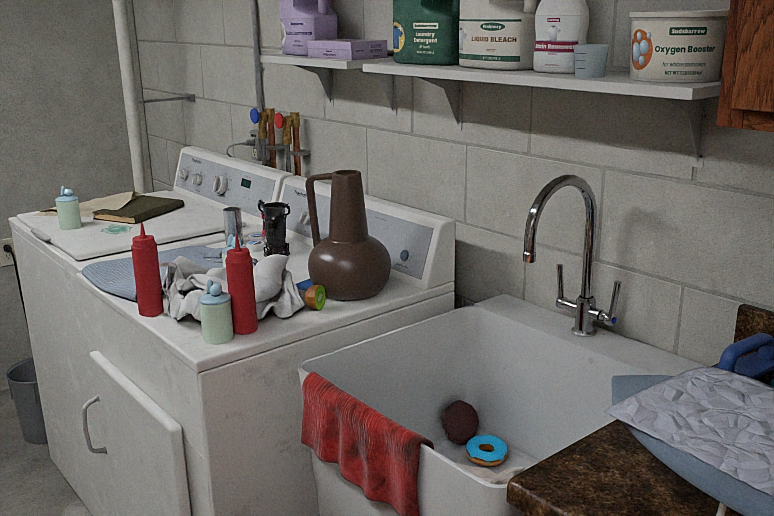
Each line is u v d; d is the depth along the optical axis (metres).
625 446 1.159
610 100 1.566
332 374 1.601
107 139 3.365
